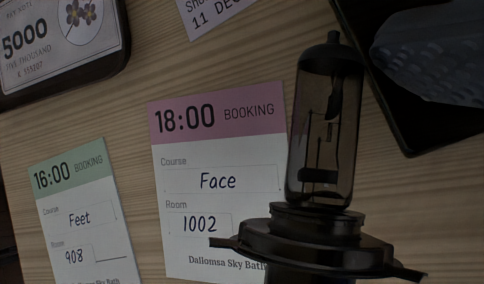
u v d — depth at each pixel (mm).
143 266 269
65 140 297
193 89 235
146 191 261
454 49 66
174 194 248
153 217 260
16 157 331
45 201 314
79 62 275
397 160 182
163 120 247
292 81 204
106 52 261
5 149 338
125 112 264
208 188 234
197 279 245
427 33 71
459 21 64
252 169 218
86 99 282
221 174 229
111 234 279
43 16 290
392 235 186
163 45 243
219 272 236
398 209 184
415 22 76
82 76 274
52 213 311
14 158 332
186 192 242
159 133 249
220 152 228
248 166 219
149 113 252
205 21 225
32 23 297
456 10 66
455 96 82
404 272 78
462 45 62
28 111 317
